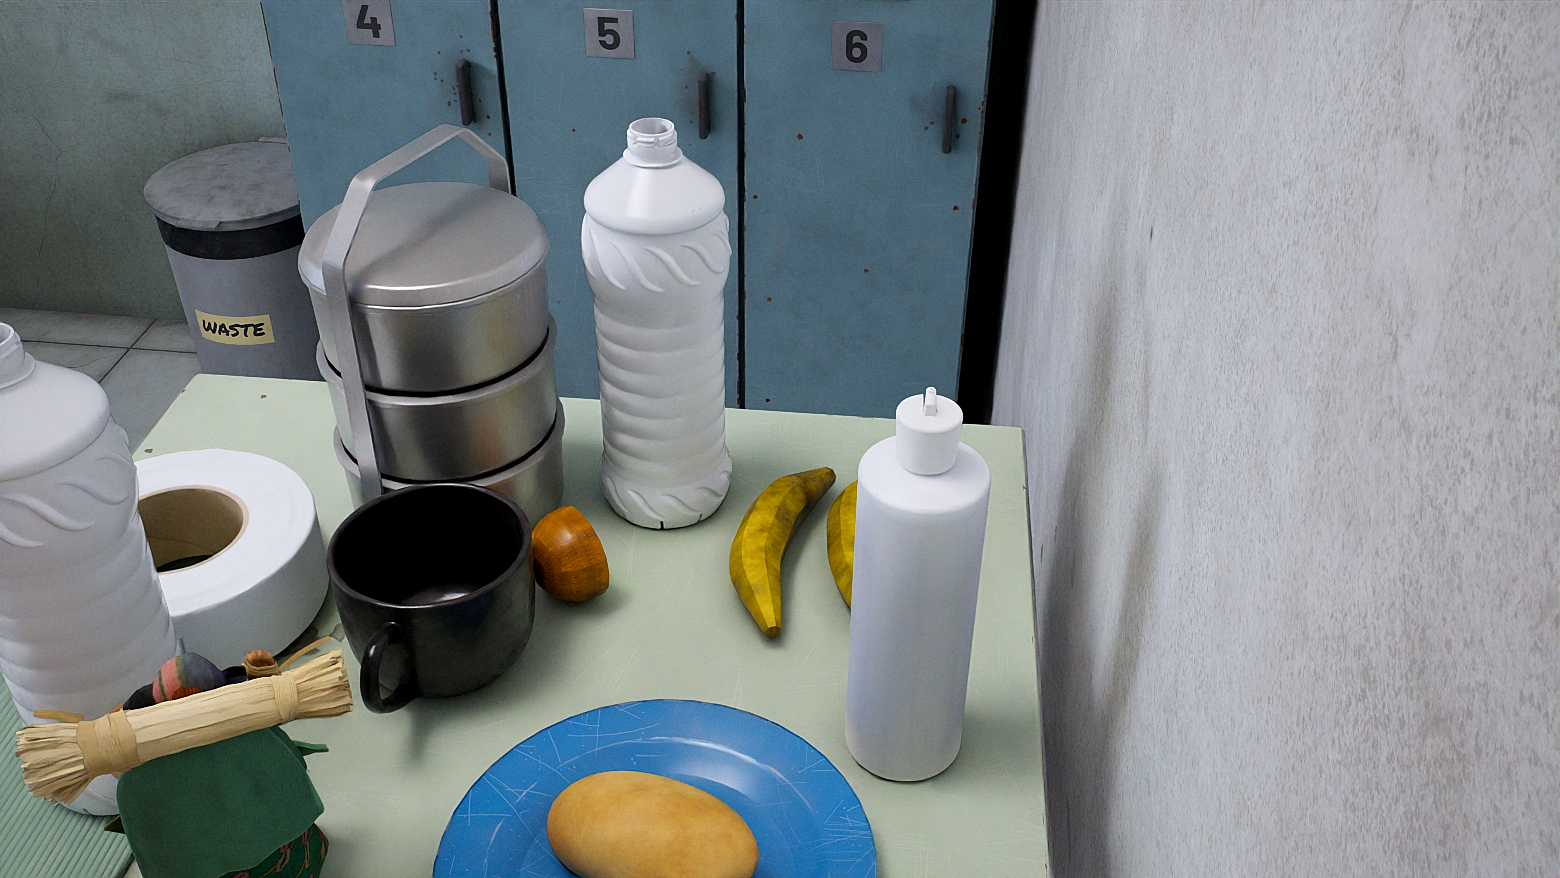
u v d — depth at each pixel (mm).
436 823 740
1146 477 714
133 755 596
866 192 1866
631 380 871
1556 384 268
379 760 774
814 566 906
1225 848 496
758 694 816
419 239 825
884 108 1799
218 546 894
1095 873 783
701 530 934
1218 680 525
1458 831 298
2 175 2459
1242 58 563
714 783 758
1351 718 372
